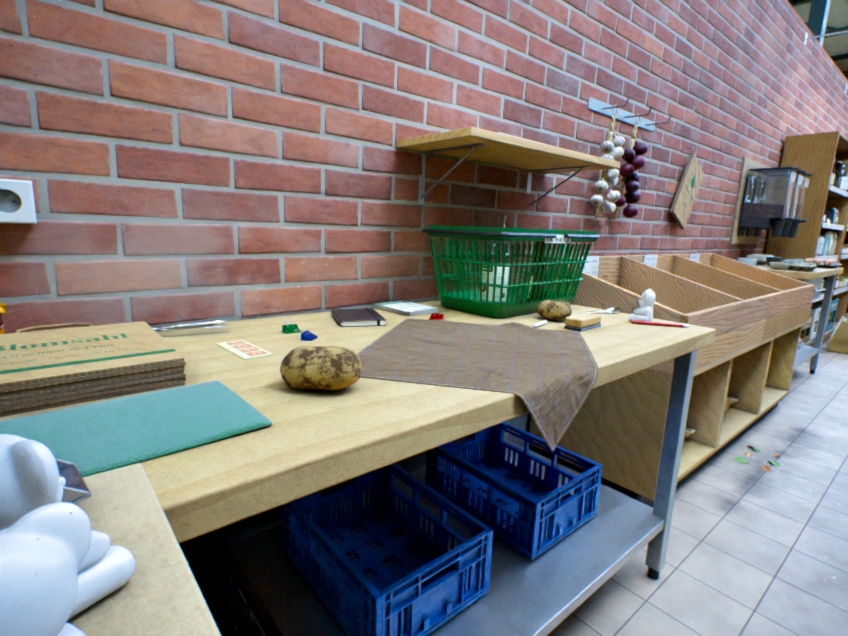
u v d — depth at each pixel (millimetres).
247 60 1022
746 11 2754
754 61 2975
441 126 1406
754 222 3168
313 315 1179
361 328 1053
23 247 833
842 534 1581
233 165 1042
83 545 158
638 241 2360
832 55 8260
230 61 1000
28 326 856
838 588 1334
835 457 2142
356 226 1275
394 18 1242
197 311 1043
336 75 1164
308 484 468
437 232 1274
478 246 1600
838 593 1315
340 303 1281
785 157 3626
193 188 998
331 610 929
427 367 775
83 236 887
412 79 1310
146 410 551
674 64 2289
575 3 1716
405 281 1418
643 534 1229
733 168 3051
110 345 698
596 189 1928
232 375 705
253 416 543
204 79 976
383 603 799
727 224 3150
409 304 1317
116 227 919
